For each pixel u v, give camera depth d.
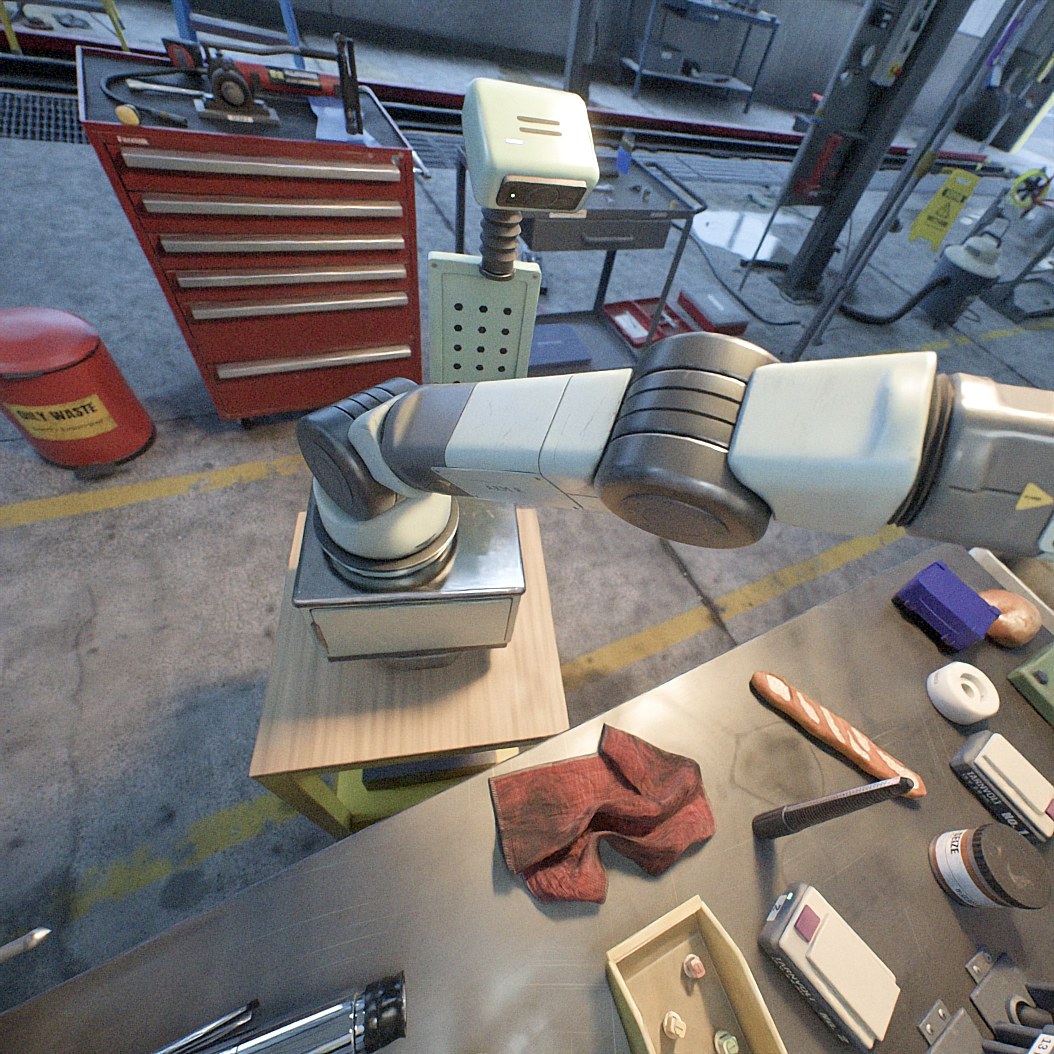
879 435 0.210
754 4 6.459
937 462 0.205
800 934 0.511
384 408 0.432
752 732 0.674
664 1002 0.486
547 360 2.237
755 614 1.897
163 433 1.809
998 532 0.210
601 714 0.646
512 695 0.786
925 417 0.204
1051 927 0.610
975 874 0.566
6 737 1.211
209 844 1.169
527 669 0.816
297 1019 0.407
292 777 0.700
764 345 3.141
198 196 1.273
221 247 1.344
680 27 6.393
